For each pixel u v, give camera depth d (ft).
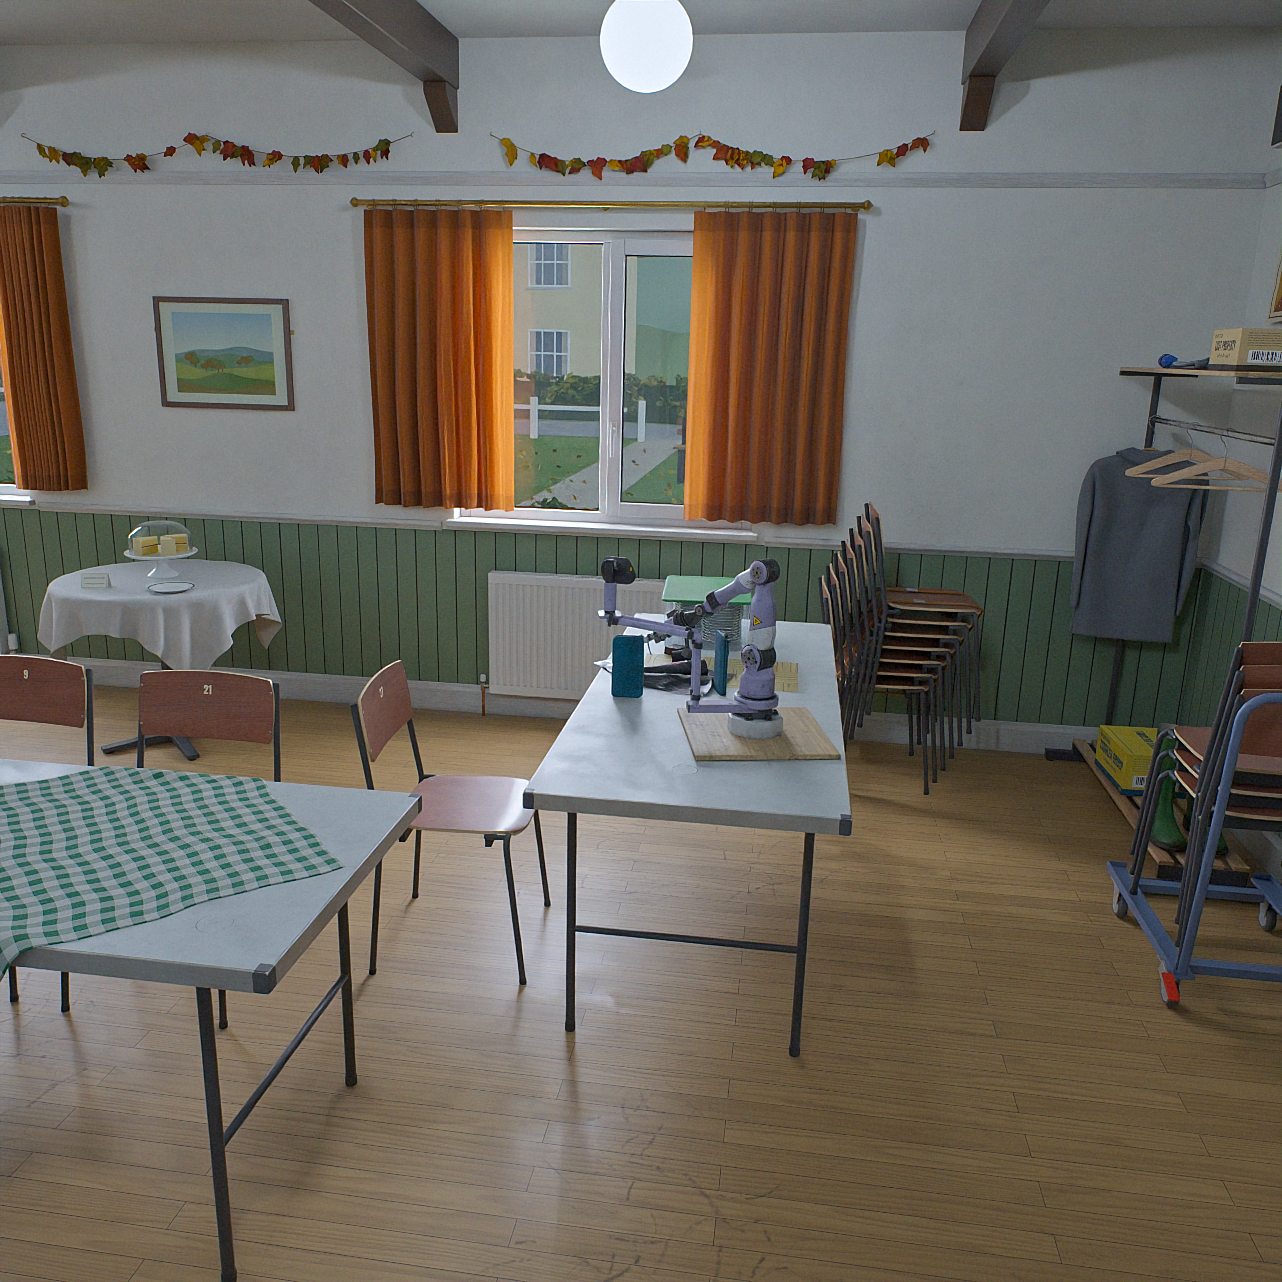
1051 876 12.437
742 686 9.484
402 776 14.845
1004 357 15.038
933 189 14.639
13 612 18.339
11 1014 9.451
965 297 14.919
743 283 15.004
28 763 8.644
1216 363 11.633
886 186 14.689
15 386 17.013
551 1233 7.260
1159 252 14.426
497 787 10.836
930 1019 9.702
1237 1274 7.068
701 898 11.743
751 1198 7.602
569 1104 8.500
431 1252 7.084
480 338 15.877
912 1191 7.701
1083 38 13.938
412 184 15.603
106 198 16.344
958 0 12.923
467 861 12.452
